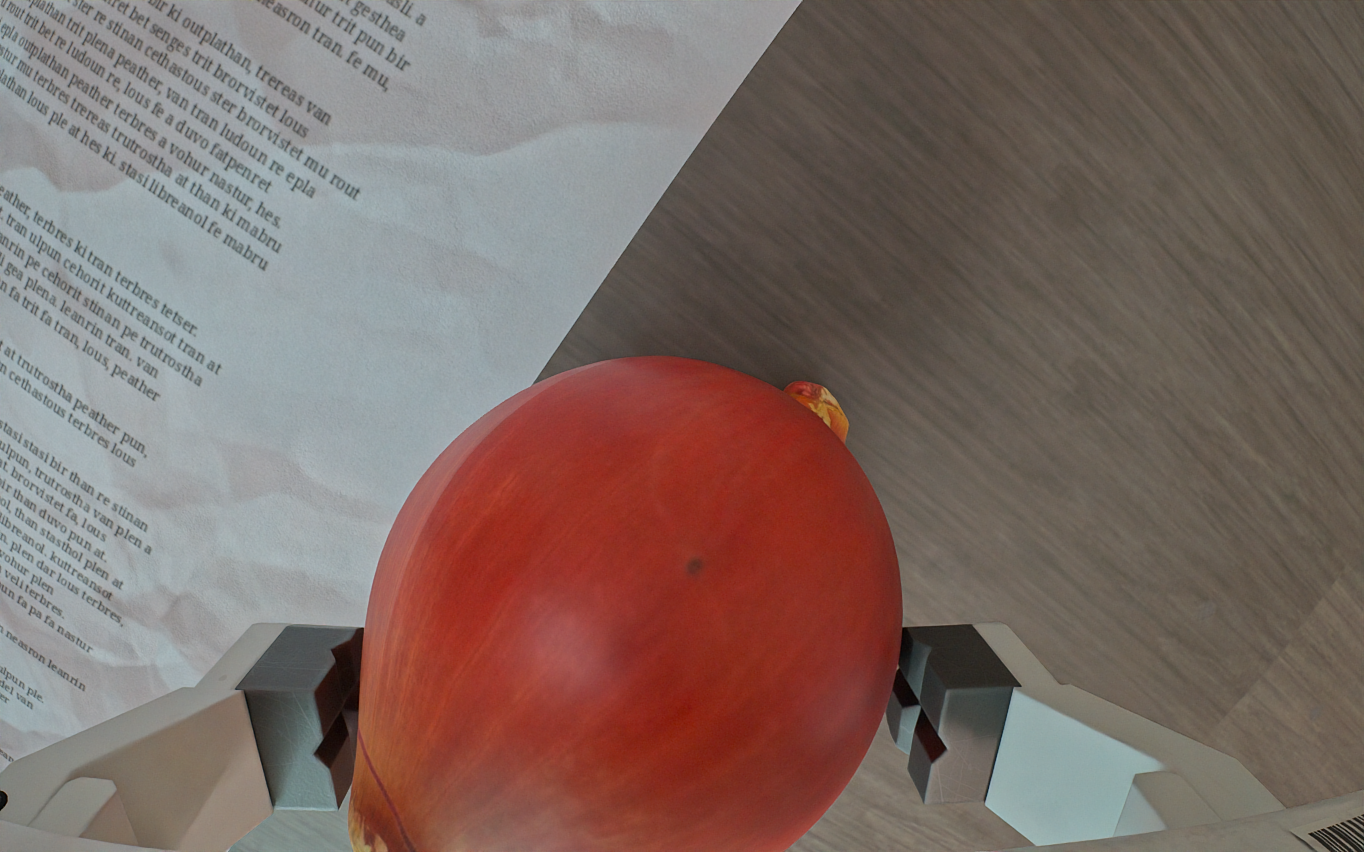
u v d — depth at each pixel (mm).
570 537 69
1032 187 124
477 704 67
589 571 68
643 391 83
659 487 72
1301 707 159
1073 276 128
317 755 80
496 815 67
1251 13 117
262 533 133
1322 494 144
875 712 81
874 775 155
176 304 121
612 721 65
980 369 132
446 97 115
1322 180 125
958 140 121
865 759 154
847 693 75
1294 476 142
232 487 130
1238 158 124
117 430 126
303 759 79
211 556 134
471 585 70
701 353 129
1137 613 148
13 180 113
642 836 68
